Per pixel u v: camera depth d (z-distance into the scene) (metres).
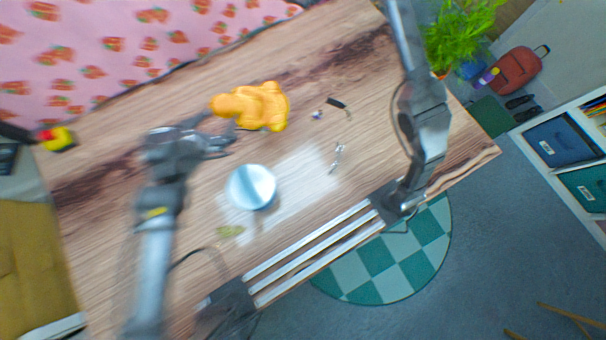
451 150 0.874
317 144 0.880
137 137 0.887
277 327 1.388
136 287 0.332
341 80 0.957
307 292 1.439
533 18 1.598
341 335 1.377
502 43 1.820
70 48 0.725
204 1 0.803
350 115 0.913
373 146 0.878
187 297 0.738
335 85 0.950
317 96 0.936
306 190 0.832
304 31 1.025
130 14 0.733
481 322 1.397
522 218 1.564
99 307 0.730
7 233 1.100
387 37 1.017
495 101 1.740
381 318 1.402
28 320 1.019
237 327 0.415
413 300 1.428
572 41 1.480
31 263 1.133
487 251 1.506
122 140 0.883
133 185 0.836
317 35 1.019
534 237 1.530
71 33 0.694
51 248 1.254
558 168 1.588
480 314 1.408
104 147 0.875
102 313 0.726
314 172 0.850
